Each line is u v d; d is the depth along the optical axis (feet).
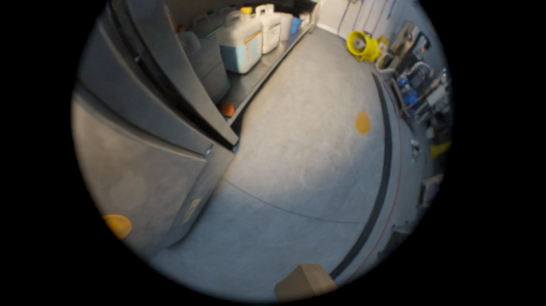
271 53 1.794
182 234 0.546
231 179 1.402
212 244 0.717
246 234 0.923
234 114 1.213
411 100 1.349
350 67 2.890
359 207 0.950
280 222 1.050
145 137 0.216
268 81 2.320
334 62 2.905
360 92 2.304
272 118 1.901
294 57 2.836
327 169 1.446
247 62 1.363
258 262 0.551
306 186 1.339
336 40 4.188
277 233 0.938
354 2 2.328
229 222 1.026
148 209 0.164
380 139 1.602
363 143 1.608
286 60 2.737
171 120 0.356
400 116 1.918
